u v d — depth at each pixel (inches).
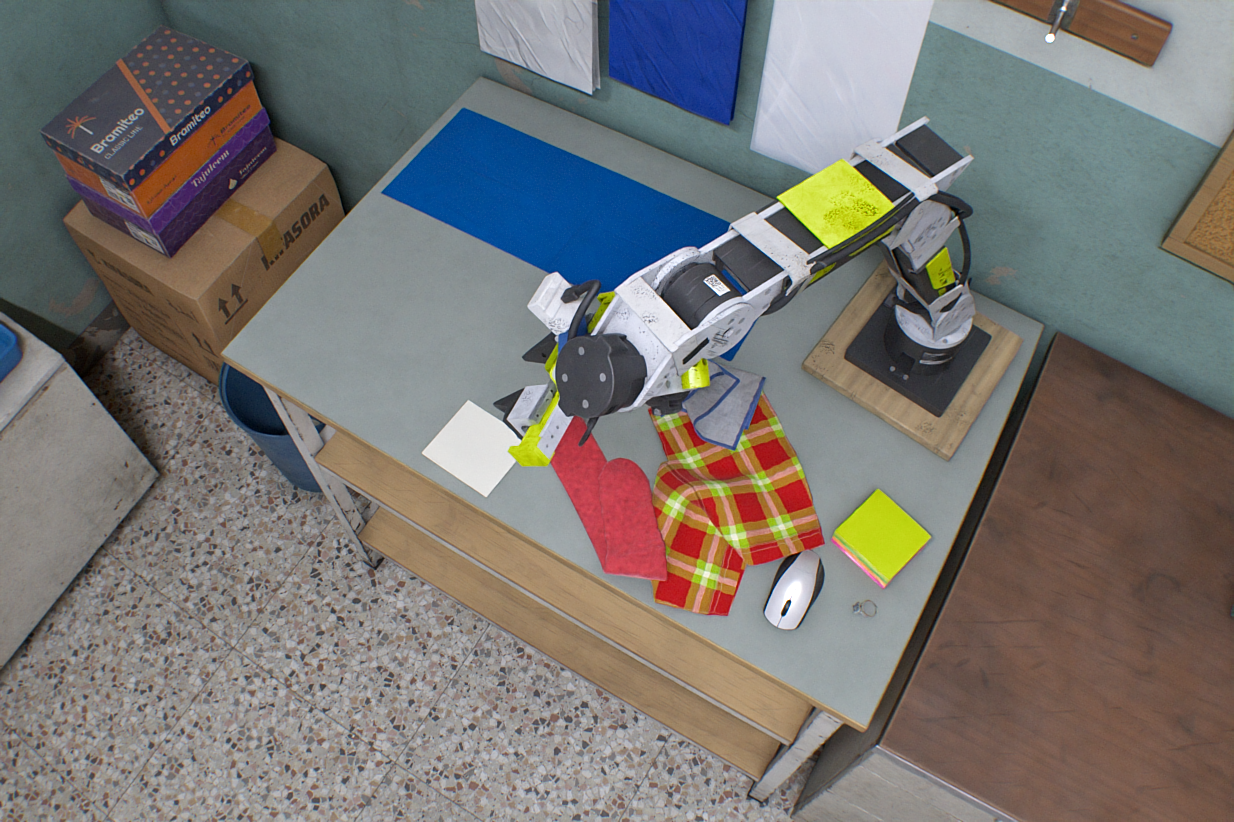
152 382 85.45
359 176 78.53
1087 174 41.43
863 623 41.94
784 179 52.87
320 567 76.38
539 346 36.39
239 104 70.11
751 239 30.17
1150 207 40.68
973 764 38.63
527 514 44.96
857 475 45.55
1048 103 39.89
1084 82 38.08
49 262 76.34
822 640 41.62
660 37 46.98
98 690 71.30
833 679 40.74
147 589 75.53
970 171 45.24
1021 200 44.75
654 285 30.16
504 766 68.44
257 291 75.21
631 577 43.32
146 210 66.78
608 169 55.47
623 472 45.55
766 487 45.15
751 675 52.58
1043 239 45.73
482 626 73.78
